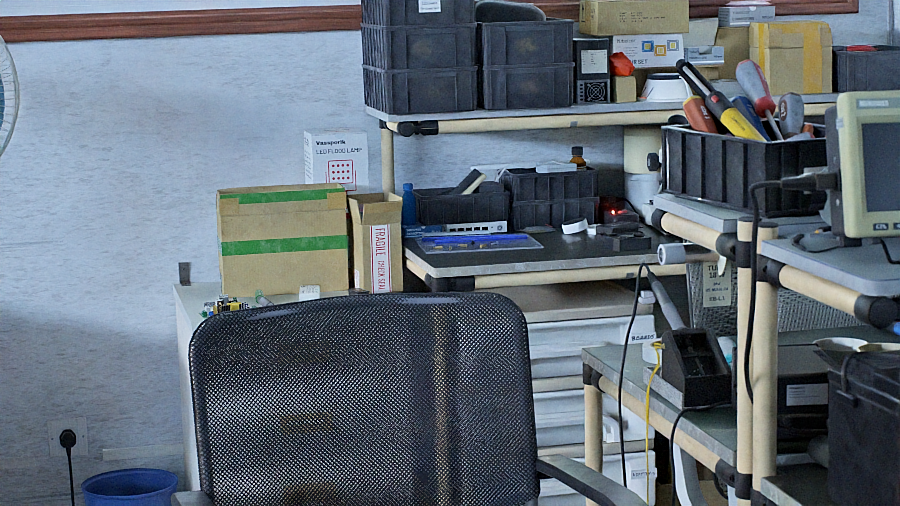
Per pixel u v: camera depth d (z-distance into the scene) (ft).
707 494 12.259
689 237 7.335
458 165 13.143
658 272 11.720
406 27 11.926
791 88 12.861
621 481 12.036
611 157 13.423
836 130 6.150
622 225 12.226
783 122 7.501
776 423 6.762
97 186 12.527
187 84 12.568
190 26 12.451
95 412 12.776
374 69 12.267
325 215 12.177
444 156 13.106
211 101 12.628
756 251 6.296
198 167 12.679
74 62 12.354
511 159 13.234
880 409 5.999
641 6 12.680
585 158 13.374
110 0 12.353
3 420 12.624
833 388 6.339
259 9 12.568
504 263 11.436
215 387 7.945
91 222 12.556
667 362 7.849
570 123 12.397
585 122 12.425
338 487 8.111
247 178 12.777
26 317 12.550
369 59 12.495
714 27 13.074
